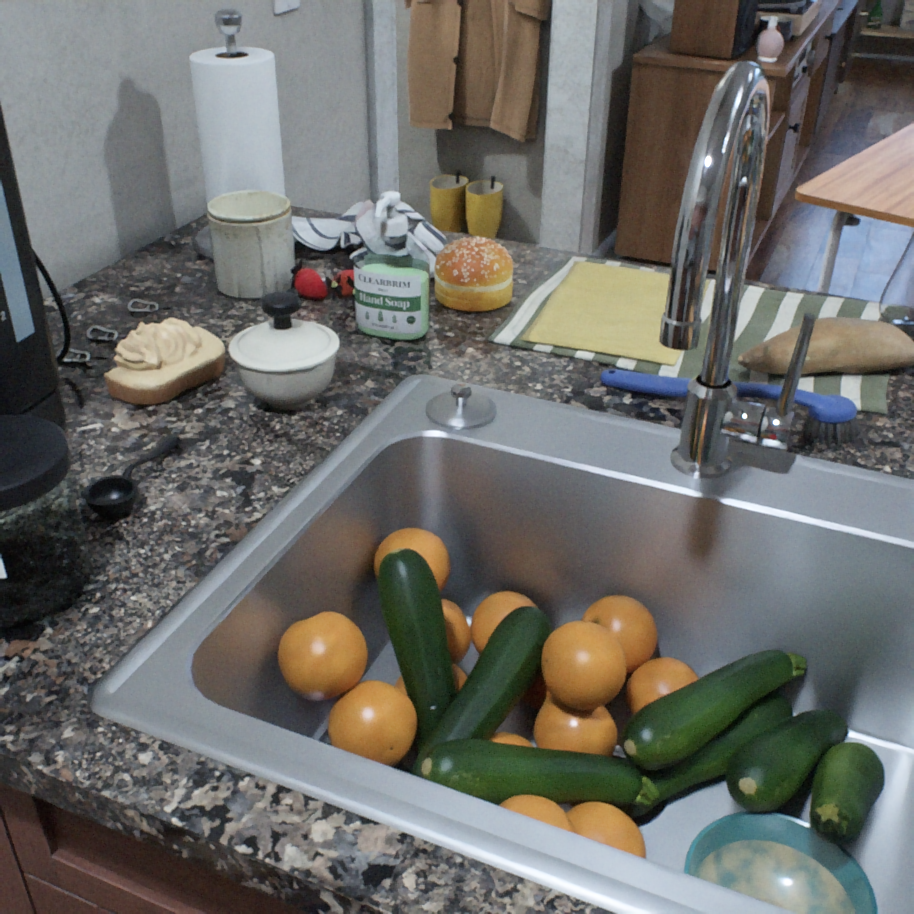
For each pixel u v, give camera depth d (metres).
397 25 3.363
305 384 0.978
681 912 0.558
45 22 1.141
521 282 1.282
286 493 0.895
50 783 0.645
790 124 3.648
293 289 1.259
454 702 0.834
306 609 0.875
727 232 0.816
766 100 0.730
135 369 1.016
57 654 0.727
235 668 0.788
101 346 1.127
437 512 1.017
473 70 3.271
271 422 0.995
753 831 0.796
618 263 1.327
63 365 1.090
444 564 0.958
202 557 0.820
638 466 0.930
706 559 0.920
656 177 3.282
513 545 1.000
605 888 0.570
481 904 0.566
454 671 0.905
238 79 1.229
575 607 1.002
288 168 1.654
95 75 1.227
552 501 0.959
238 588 0.784
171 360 1.026
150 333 1.037
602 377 1.056
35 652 0.728
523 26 3.109
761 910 0.561
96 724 0.673
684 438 0.915
